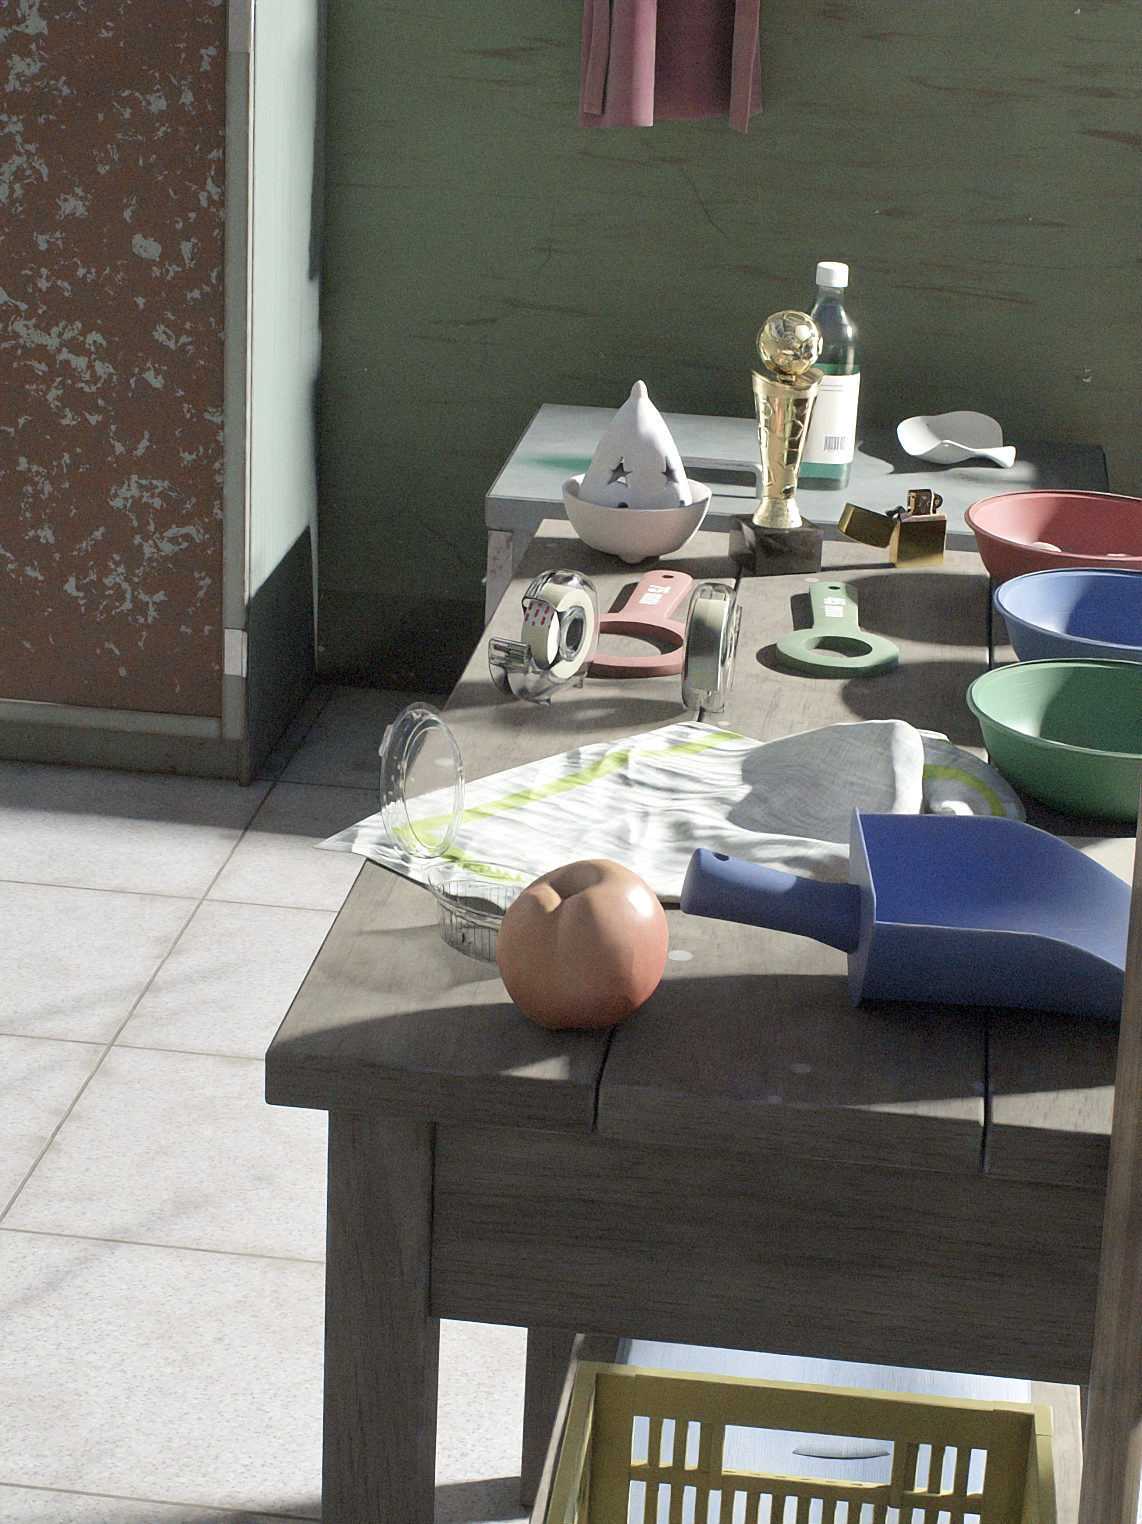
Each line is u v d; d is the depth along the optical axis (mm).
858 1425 1891
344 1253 1467
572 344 4125
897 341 4069
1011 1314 1440
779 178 4015
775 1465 2072
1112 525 2177
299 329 4008
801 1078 1408
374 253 4117
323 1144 3040
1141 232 3980
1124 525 2174
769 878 1467
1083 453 3923
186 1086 3145
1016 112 3949
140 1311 2728
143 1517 2434
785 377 2124
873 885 1530
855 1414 1889
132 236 3702
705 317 4090
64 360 3766
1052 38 3912
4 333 3764
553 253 4087
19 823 3795
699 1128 1394
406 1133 1441
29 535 3849
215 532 3817
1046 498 2180
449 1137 1445
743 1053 1430
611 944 1402
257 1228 2877
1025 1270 1431
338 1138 1446
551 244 4083
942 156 3979
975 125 3961
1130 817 1712
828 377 3639
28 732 3980
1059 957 1416
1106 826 1725
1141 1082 1344
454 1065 1404
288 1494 2473
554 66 4003
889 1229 1433
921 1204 1426
